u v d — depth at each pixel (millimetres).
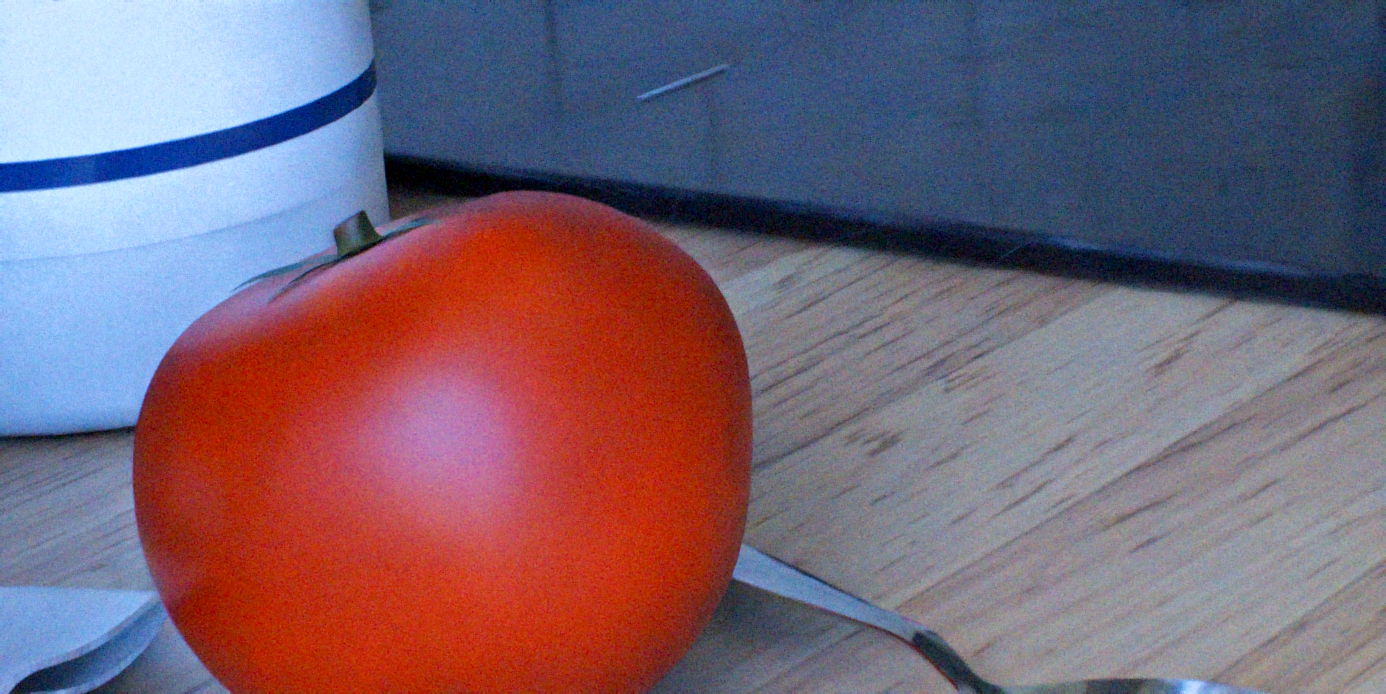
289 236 514
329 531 369
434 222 383
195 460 376
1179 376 497
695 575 380
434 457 365
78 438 511
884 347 520
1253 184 559
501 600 369
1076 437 478
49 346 504
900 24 677
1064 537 445
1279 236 532
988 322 527
